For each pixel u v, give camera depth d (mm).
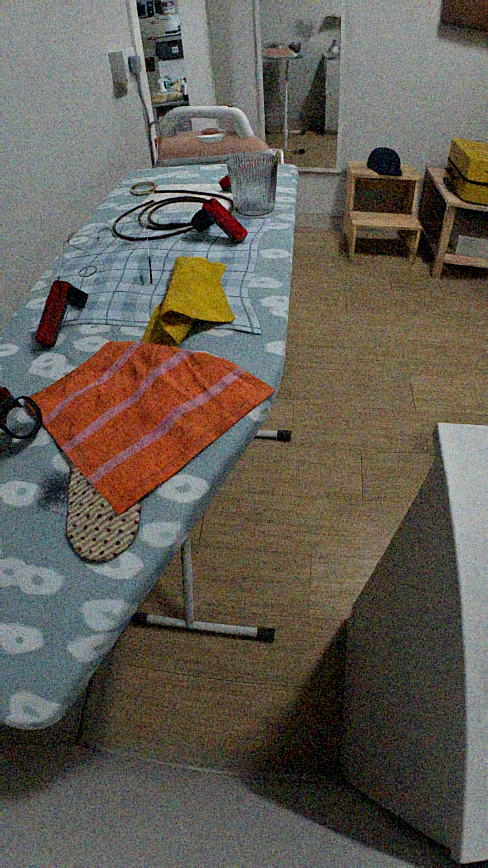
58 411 440
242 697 999
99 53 739
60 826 277
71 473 391
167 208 742
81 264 636
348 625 1072
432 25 1417
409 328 1822
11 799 310
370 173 1920
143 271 605
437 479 500
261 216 695
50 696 273
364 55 1610
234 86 1822
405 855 283
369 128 1914
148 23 3294
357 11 1436
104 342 511
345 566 1205
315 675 1023
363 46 1574
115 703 994
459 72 1575
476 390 1584
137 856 249
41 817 286
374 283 2042
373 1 1381
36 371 488
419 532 554
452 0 1229
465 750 276
